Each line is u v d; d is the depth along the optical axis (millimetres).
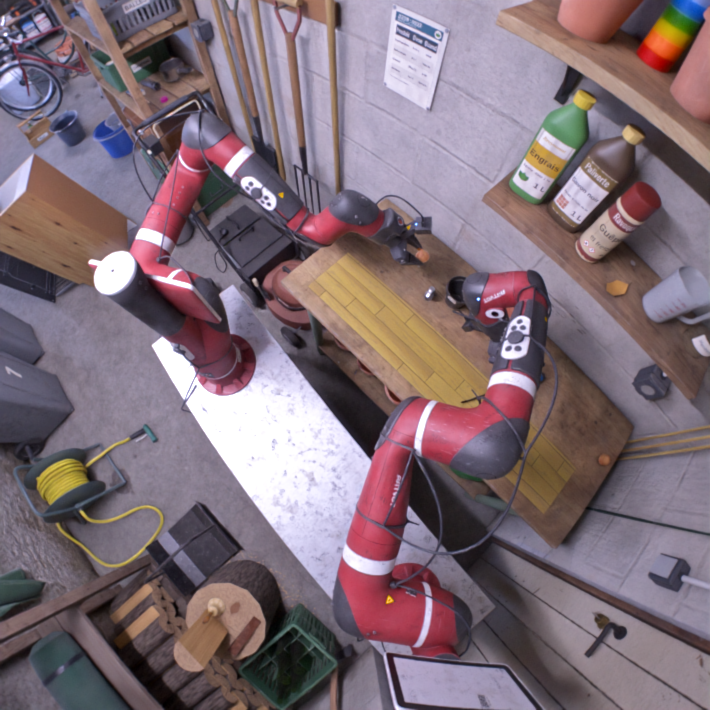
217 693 1181
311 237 863
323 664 1345
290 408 1039
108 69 1288
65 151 2498
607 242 561
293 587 1606
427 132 881
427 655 531
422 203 1140
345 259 1173
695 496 729
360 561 567
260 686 1247
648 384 790
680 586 574
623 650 628
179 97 1394
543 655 820
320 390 1907
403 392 1049
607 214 533
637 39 368
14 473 1249
